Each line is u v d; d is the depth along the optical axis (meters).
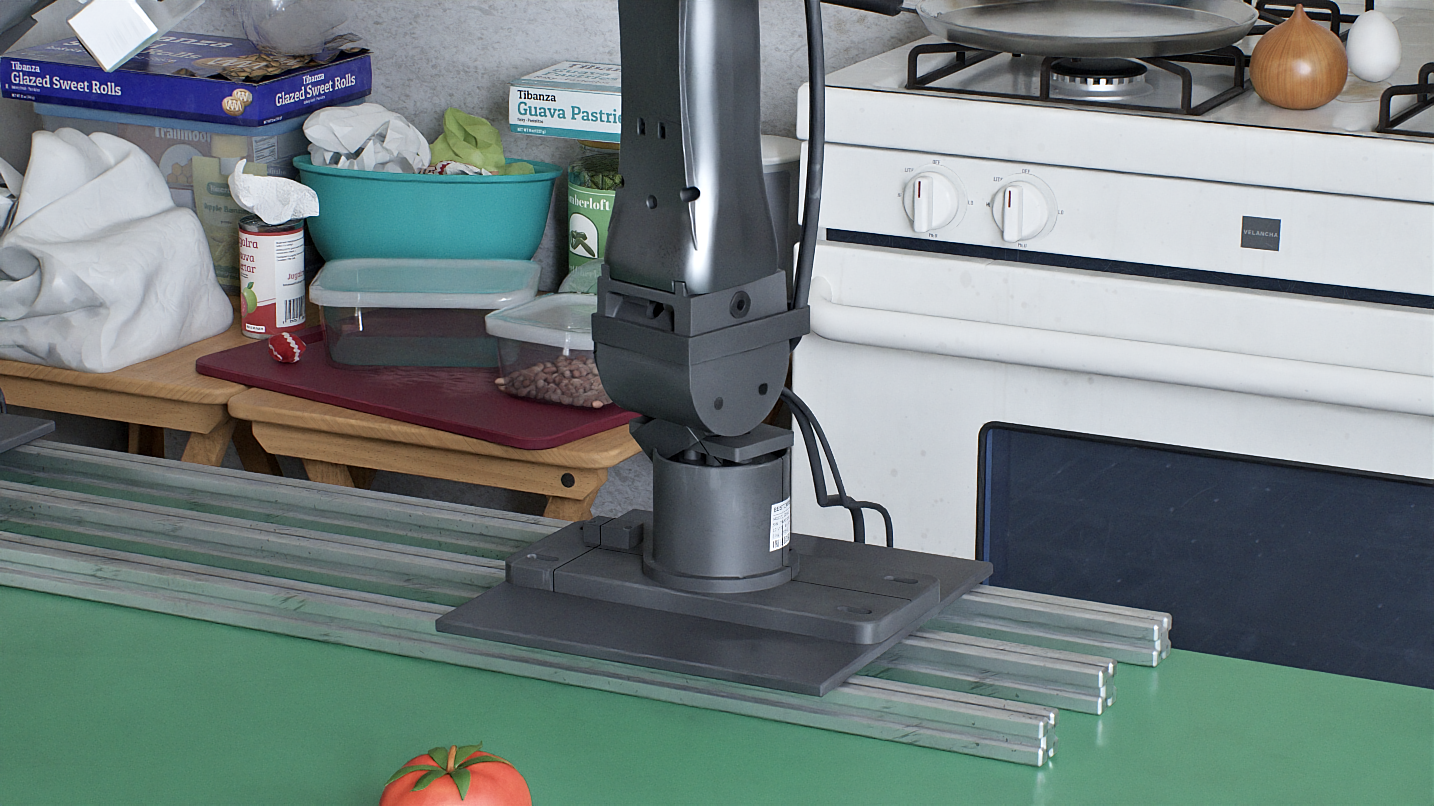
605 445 2.890
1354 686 1.625
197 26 3.520
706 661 1.574
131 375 3.088
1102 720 1.582
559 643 1.600
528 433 2.885
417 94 3.429
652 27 1.564
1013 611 1.670
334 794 1.496
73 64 3.351
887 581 1.648
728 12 1.561
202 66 3.337
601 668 1.615
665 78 1.566
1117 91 2.911
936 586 1.645
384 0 3.421
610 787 1.505
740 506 1.626
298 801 1.488
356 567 1.746
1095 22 2.960
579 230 3.206
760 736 1.562
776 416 3.256
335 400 2.996
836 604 1.616
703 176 1.573
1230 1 2.990
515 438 2.879
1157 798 1.495
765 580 1.635
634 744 1.552
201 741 1.553
